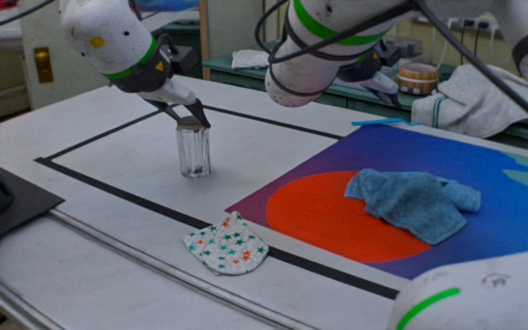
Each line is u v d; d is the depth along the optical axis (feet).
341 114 4.365
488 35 5.048
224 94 4.869
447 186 2.893
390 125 4.137
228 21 6.550
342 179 3.315
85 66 6.194
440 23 1.361
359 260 2.536
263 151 3.717
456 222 2.773
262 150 3.732
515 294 1.047
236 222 2.757
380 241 2.681
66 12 2.252
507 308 1.019
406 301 1.129
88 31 2.232
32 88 6.081
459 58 5.368
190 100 2.863
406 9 1.566
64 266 2.496
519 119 3.686
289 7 2.051
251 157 3.630
